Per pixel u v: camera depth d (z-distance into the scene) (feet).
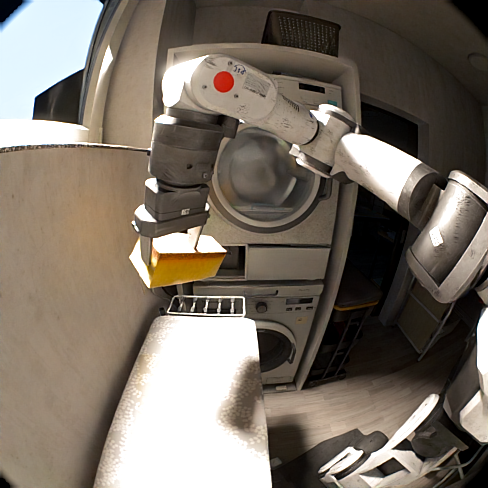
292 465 1.921
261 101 0.615
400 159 0.659
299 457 2.049
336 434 2.660
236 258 2.961
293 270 2.775
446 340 4.041
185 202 0.855
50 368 0.659
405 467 0.490
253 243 2.693
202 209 0.965
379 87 2.794
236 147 3.595
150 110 1.988
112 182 1.446
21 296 0.569
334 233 2.733
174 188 0.769
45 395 0.539
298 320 3.184
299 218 2.315
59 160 0.799
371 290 3.028
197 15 2.562
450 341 3.922
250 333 2.007
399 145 14.074
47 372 0.625
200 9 2.461
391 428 2.332
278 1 2.150
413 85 2.570
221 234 2.556
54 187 0.802
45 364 0.631
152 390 1.313
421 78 2.398
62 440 0.477
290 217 2.329
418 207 0.649
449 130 2.881
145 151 1.981
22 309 0.563
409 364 3.811
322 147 1.001
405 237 4.825
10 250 0.515
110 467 0.590
